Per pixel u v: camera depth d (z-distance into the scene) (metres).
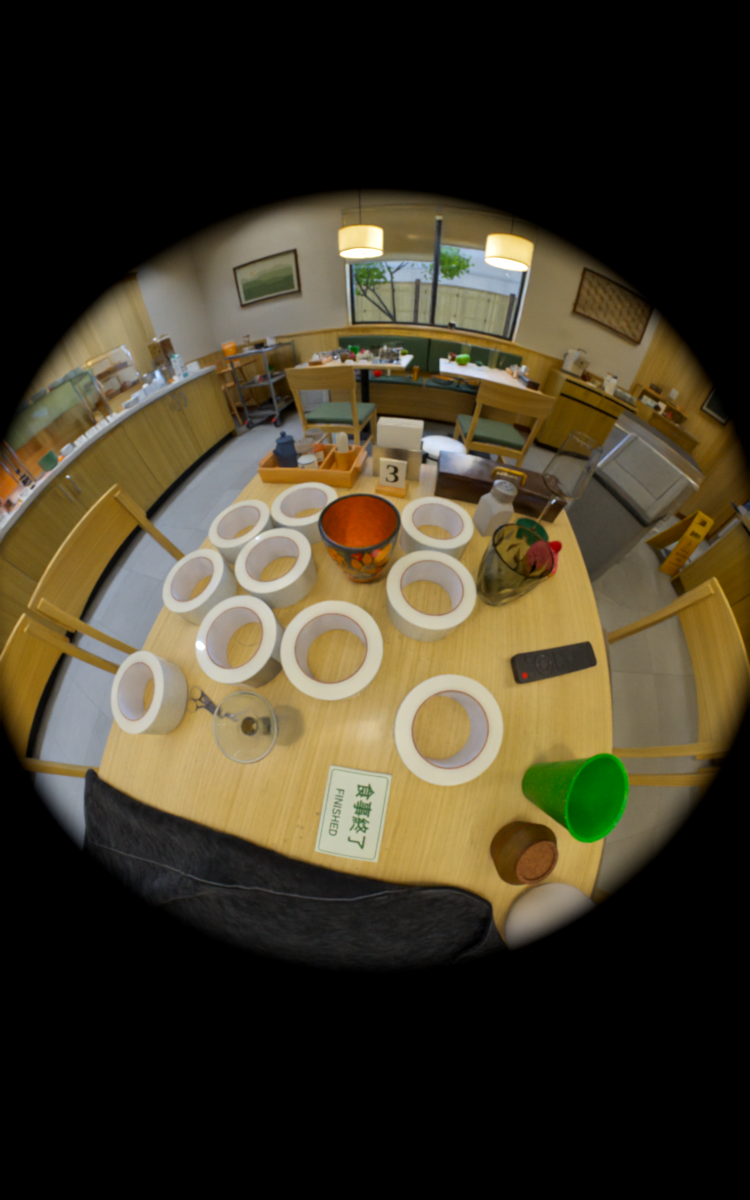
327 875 0.143
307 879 0.136
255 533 0.343
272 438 2.141
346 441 0.453
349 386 1.072
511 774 0.207
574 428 1.740
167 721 0.215
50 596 0.294
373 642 0.253
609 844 0.421
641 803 0.481
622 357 1.119
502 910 0.107
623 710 0.763
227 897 0.115
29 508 0.557
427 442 1.143
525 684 0.265
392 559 0.372
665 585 1.144
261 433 2.245
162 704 0.208
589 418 1.583
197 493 1.692
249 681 0.239
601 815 0.108
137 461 1.250
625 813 0.483
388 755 0.230
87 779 0.155
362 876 0.151
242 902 0.114
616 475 0.673
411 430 0.393
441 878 0.145
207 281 1.175
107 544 0.459
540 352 1.507
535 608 0.322
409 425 0.388
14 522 0.474
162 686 0.217
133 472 1.247
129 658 0.233
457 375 1.227
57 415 0.719
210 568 0.347
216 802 0.188
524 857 0.118
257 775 0.213
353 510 0.317
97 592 1.178
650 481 0.563
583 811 0.127
